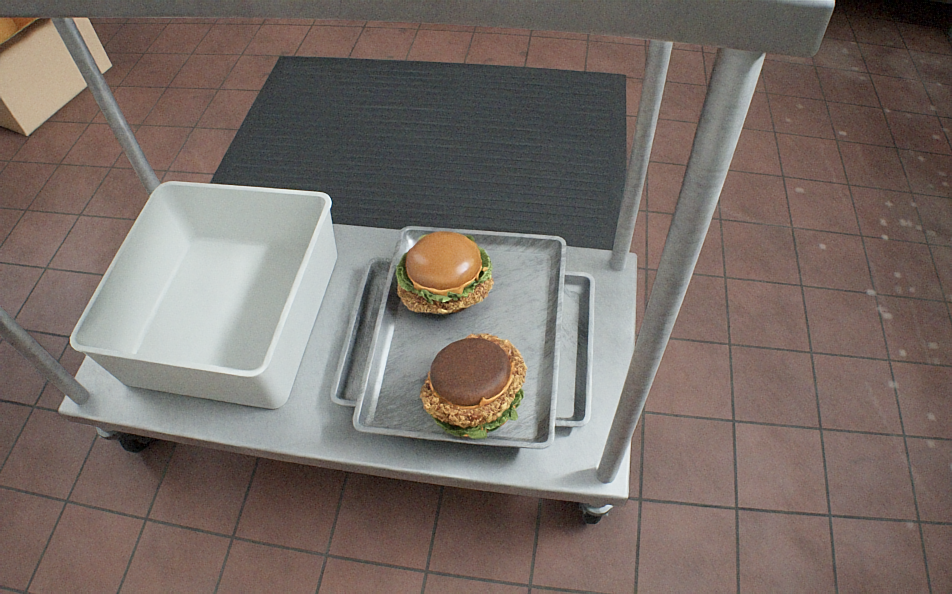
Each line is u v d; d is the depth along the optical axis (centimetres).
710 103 35.8
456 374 77.4
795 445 105.3
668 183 140.8
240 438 85.9
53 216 138.1
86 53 81.0
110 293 87.8
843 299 122.5
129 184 143.3
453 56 168.7
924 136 150.9
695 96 158.5
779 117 154.1
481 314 93.8
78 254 131.3
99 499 100.5
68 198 141.3
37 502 99.9
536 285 96.6
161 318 96.9
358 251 104.5
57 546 95.7
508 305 94.6
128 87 165.3
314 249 91.3
